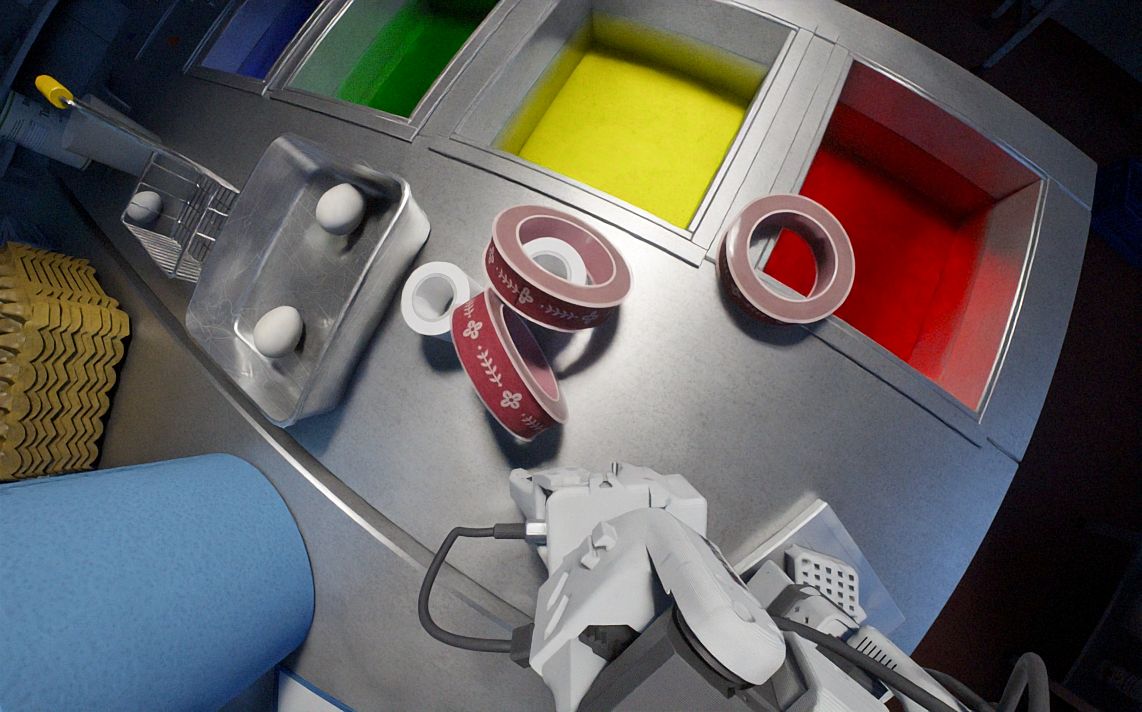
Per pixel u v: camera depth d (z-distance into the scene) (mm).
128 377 380
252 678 232
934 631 880
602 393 271
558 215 249
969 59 945
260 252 326
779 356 251
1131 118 741
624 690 55
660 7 307
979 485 213
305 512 310
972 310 255
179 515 215
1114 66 722
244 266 317
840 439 239
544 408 190
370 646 292
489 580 277
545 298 199
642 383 267
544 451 276
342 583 300
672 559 75
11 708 77
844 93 283
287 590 270
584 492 128
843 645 79
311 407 267
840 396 241
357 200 287
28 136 299
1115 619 572
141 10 484
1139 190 705
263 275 333
